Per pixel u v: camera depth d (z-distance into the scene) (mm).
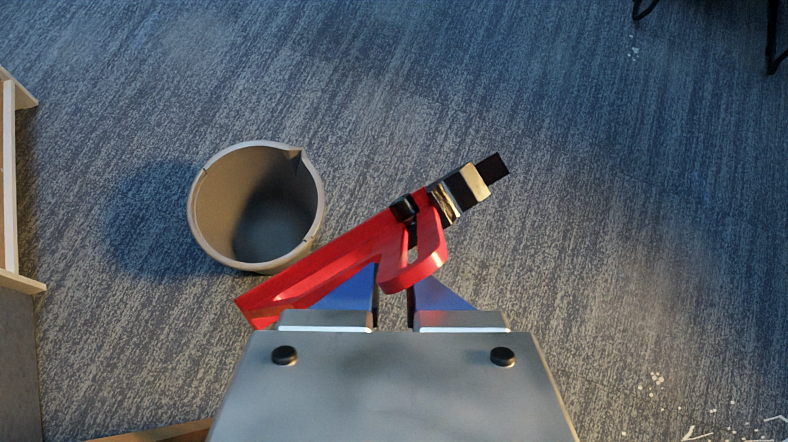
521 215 1417
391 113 1494
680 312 1358
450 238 1376
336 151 1436
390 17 1617
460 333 133
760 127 1602
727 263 1422
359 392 111
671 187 1492
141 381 1182
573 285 1359
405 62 1561
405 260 187
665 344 1324
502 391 112
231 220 1257
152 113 1428
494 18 1653
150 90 1454
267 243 1324
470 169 236
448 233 1380
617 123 1553
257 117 1452
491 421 104
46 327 1203
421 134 1478
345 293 170
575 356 1293
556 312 1330
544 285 1353
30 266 1250
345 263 241
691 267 1407
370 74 1535
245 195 1255
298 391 111
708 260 1420
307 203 1241
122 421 1147
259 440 98
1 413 991
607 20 1697
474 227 1393
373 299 175
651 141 1542
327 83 1511
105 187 1340
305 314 148
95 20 1523
